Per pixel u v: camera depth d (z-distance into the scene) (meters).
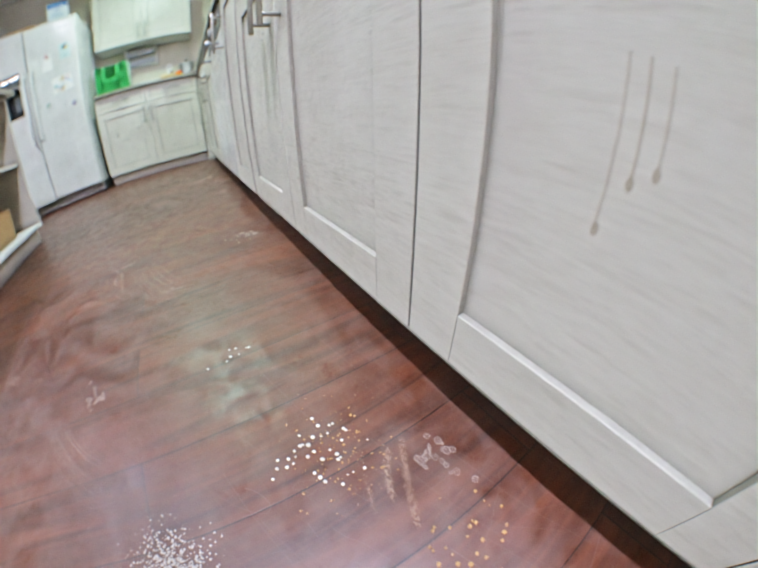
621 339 0.152
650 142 0.103
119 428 0.309
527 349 0.225
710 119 0.071
